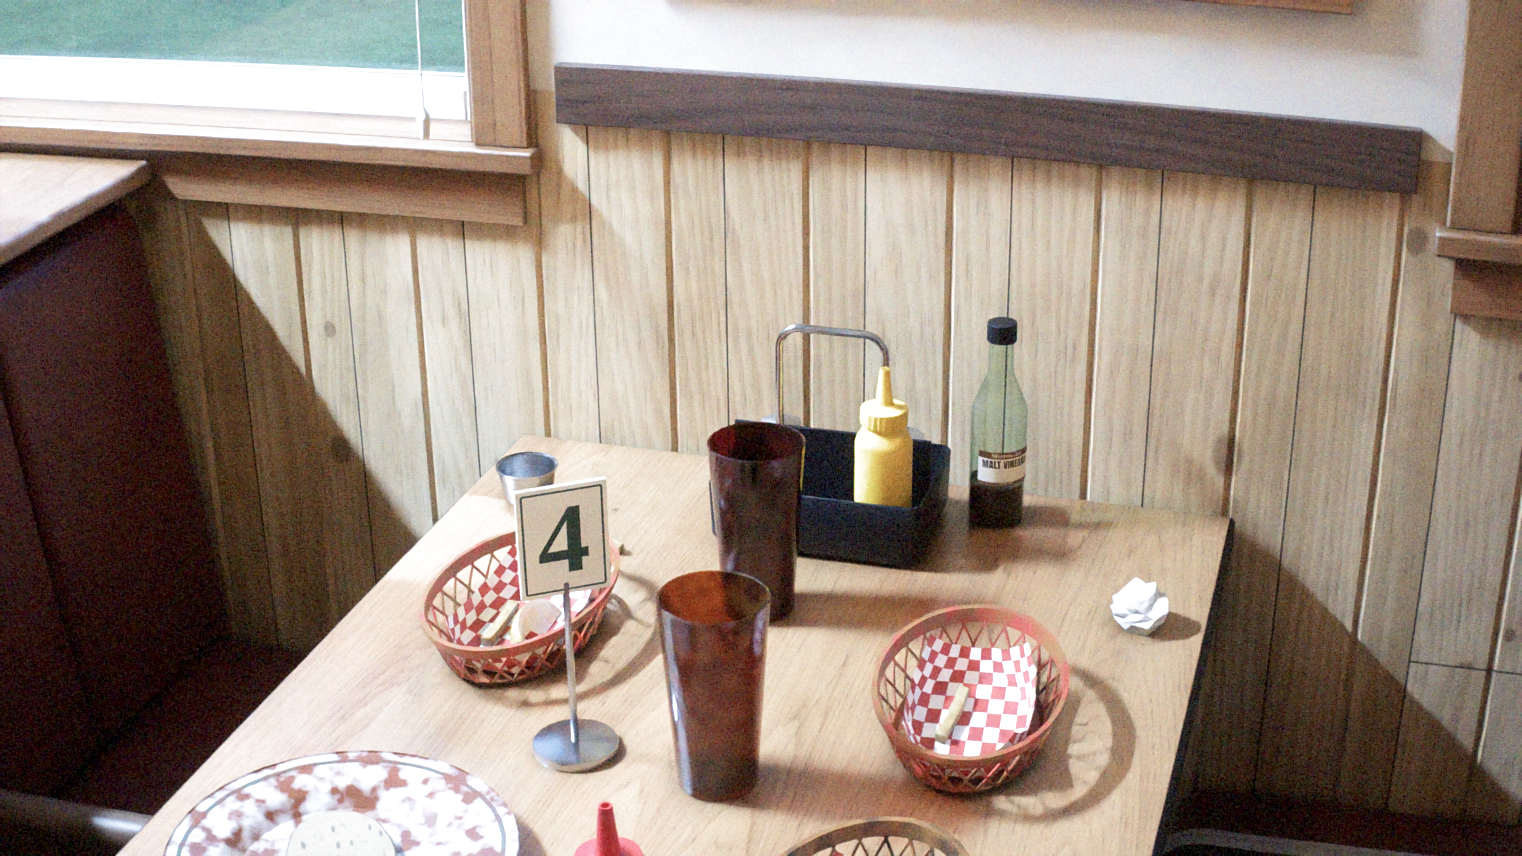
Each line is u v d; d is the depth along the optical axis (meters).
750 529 1.937
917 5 1.902
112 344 2.167
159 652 2.250
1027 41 1.884
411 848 1.510
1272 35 1.814
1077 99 1.879
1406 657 2.010
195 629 2.319
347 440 2.280
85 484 2.122
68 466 2.094
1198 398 1.971
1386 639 2.009
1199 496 2.010
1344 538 1.982
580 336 2.142
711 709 1.696
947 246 1.989
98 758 2.159
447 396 2.219
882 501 1.896
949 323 2.022
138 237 2.210
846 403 2.083
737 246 2.051
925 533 1.923
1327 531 1.984
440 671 1.753
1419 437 1.919
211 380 2.304
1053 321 1.985
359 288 2.198
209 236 2.230
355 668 1.758
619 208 2.072
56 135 2.205
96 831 1.750
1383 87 1.802
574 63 2.018
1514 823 2.045
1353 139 1.815
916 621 1.722
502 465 2.054
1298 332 1.916
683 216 2.055
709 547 1.957
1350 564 1.990
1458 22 1.758
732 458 1.995
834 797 1.577
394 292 2.187
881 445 1.877
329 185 2.146
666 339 2.114
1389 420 1.922
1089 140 1.890
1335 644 2.028
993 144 1.918
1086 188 1.923
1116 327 1.968
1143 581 1.883
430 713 1.692
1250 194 1.882
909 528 1.888
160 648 2.252
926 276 2.005
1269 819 2.038
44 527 2.063
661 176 2.045
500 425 2.213
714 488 1.930
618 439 2.177
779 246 2.038
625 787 1.593
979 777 1.586
